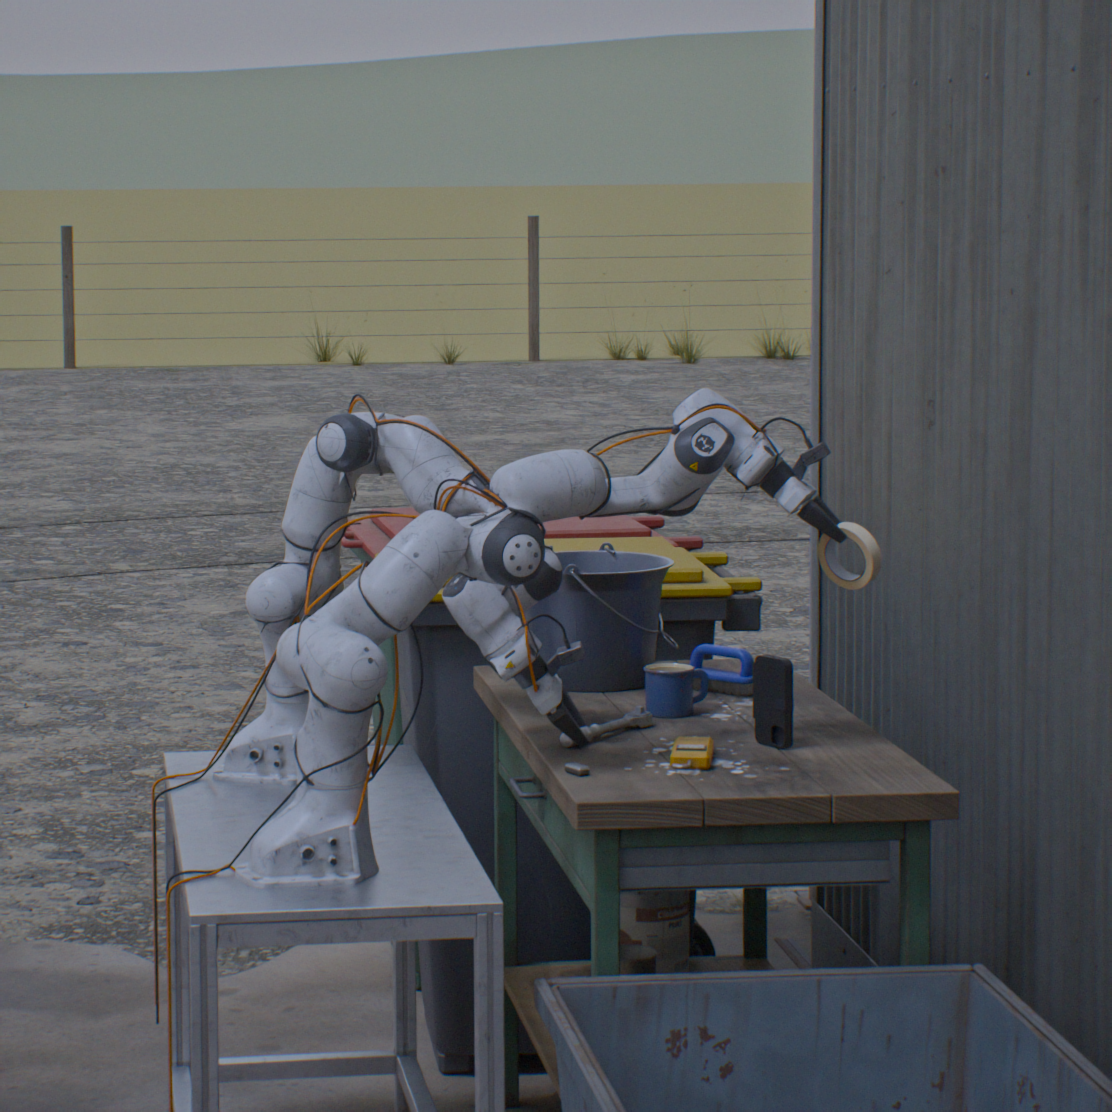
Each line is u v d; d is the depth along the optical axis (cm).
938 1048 461.0
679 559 602.9
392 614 463.7
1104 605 473.5
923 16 567.8
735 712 530.6
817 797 461.7
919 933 469.2
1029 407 508.1
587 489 476.5
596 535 651.4
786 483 489.4
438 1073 604.1
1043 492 501.9
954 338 551.5
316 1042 625.6
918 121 571.1
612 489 491.1
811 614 727.7
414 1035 570.1
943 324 558.7
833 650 649.6
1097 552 478.8
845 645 636.3
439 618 582.8
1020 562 517.3
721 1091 457.4
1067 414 491.6
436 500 474.6
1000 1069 444.5
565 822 492.8
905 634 588.5
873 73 605.7
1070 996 495.7
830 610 649.4
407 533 467.6
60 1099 590.6
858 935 633.2
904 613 588.3
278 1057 569.7
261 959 689.5
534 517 470.2
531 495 472.7
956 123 547.4
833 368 642.4
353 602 465.6
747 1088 457.9
